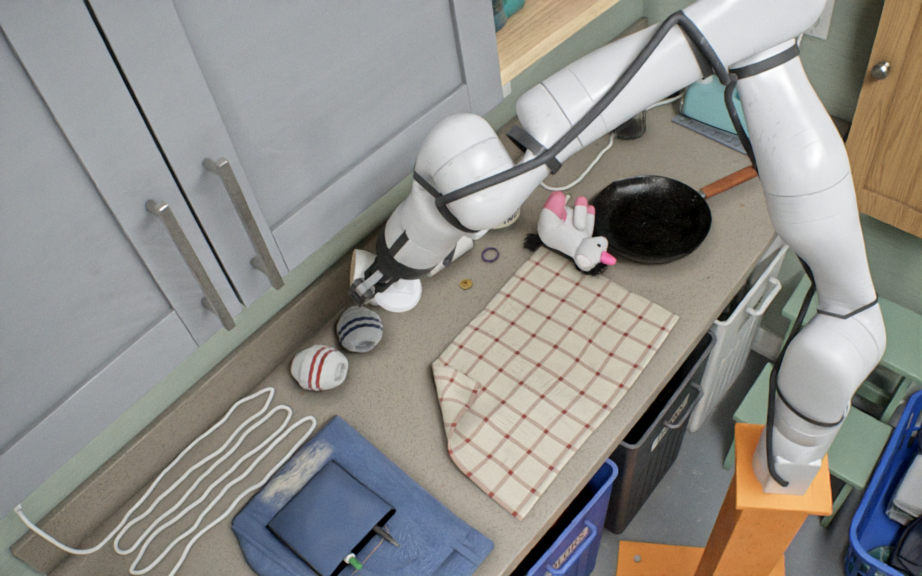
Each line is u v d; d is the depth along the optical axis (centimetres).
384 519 101.3
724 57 58.8
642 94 60.4
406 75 76.9
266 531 103.3
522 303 127.7
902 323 160.7
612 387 114.0
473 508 104.3
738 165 143.6
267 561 101.1
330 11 65.2
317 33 65.4
